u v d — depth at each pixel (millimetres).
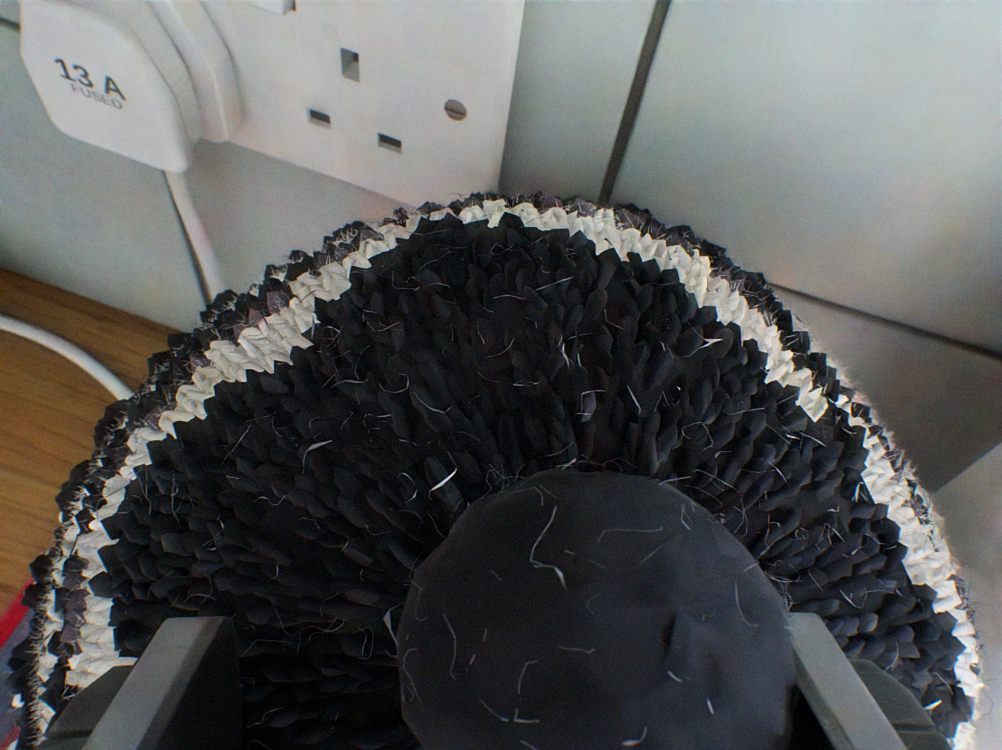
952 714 132
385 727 110
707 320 132
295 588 114
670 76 217
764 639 86
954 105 200
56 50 232
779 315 149
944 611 132
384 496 116
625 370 123
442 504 117
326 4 224
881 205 226
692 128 226
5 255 408
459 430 118
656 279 135
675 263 140
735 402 127
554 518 88
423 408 121
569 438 119
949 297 243
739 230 247
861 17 192
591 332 127
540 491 92
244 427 125
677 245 145
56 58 234
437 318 129
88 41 225
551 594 82
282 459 122
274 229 322
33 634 173
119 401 183
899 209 226
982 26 186
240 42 244
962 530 208
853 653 120
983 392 268
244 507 120
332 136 260
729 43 205
